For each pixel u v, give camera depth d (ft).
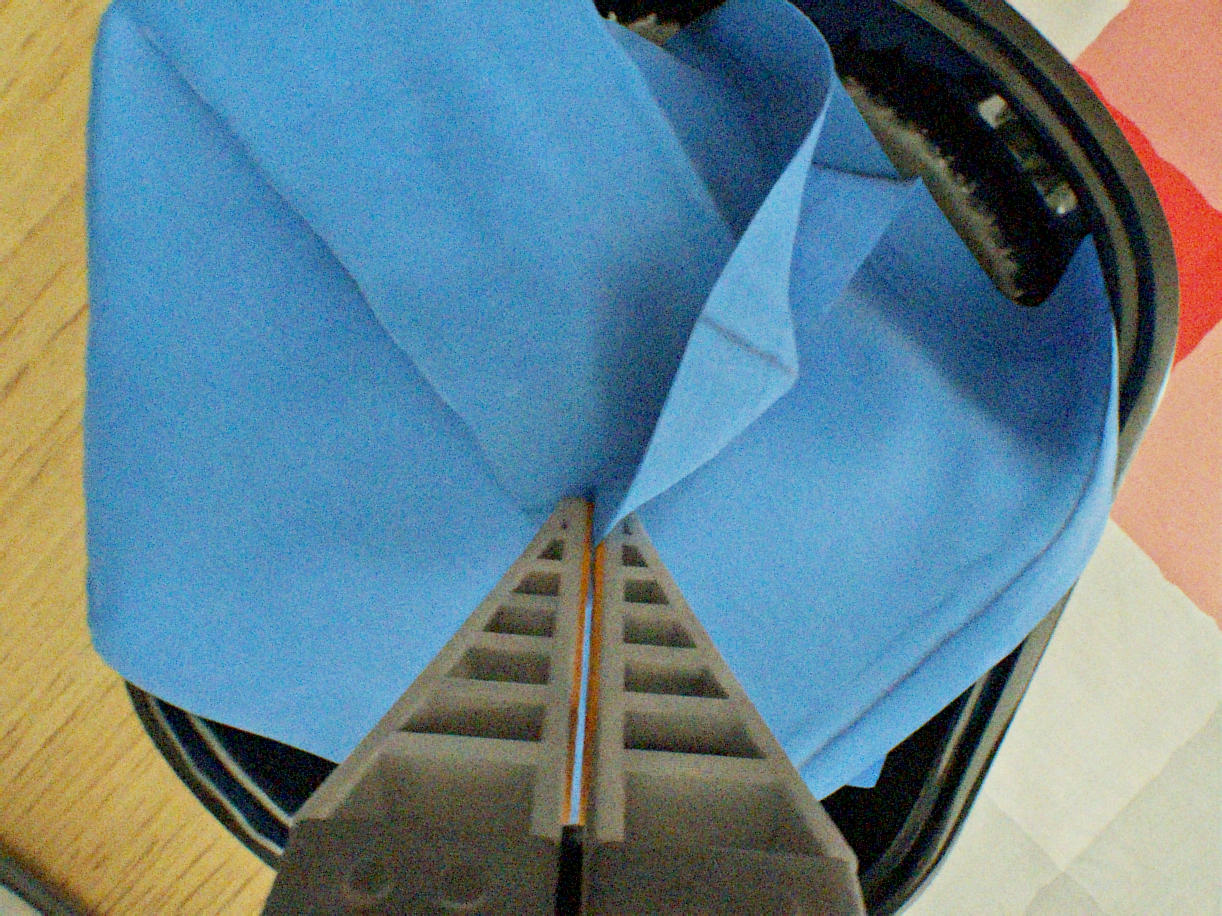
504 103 0.486
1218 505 0.731
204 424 0.495
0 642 0.704
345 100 0.472
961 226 0.688
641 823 0.310
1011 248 0.687
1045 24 0.681
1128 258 0.596
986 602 0.519
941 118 0.662
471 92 0.482
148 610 0.511
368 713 0.565
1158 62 0.688
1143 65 0.688
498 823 0.311
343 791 0.279
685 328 0.498
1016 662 0.609
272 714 0.566
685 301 0.500
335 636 0.512
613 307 0.489
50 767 0.717
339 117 0.471
